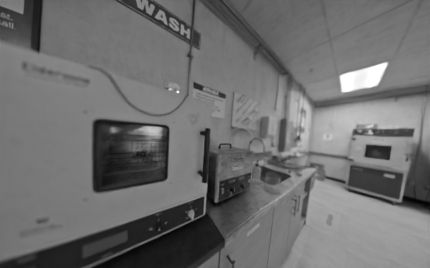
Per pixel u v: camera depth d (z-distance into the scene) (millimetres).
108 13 572
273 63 1591
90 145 230
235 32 1165
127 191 276
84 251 232
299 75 2111
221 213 487
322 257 1023
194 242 345
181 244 336
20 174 177
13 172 172
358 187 2333
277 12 1069
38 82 182
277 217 710
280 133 2050
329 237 1250
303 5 992
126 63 639
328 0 936
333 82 2260
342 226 1426
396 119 2322
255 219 480
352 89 2480
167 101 321
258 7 1039
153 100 298
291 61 1746
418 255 1040
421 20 997
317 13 1046
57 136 201
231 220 450
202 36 930
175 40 798
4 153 166
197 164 401
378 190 2110
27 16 418
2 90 161
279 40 1383
